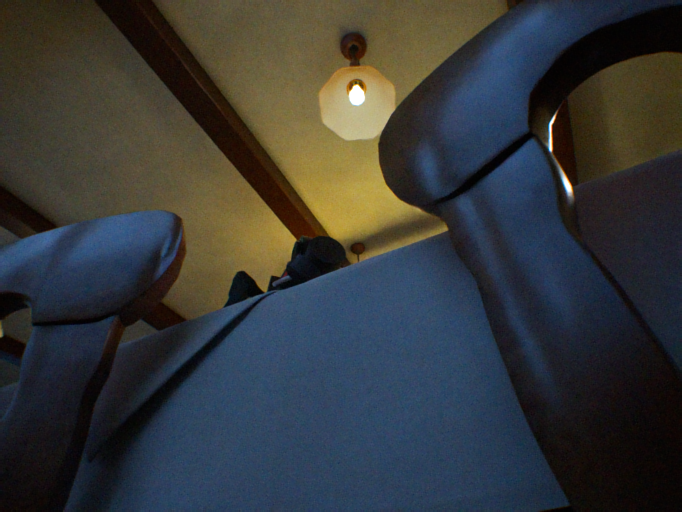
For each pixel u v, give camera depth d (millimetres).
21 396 311
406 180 300
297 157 2518
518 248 212
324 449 266
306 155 2509
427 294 302
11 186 2624
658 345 155
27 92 2195
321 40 2047
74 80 2153
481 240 232
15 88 2181
